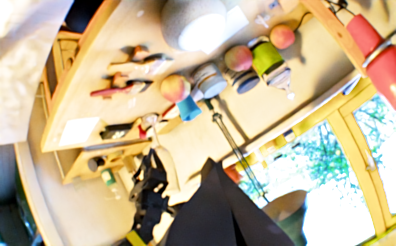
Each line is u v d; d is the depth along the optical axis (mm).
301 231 401
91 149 852
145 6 338
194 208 62
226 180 88
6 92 318
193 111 672
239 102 908
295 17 634
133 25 366
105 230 1063
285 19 620
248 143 898
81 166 922
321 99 687
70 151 1185
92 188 1168
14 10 194
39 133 1062
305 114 724
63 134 555
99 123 630
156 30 413
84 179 1130
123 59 440
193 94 762
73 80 400
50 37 302
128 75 477
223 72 778
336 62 677
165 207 438
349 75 619
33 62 319
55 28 293
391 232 563
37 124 1076
